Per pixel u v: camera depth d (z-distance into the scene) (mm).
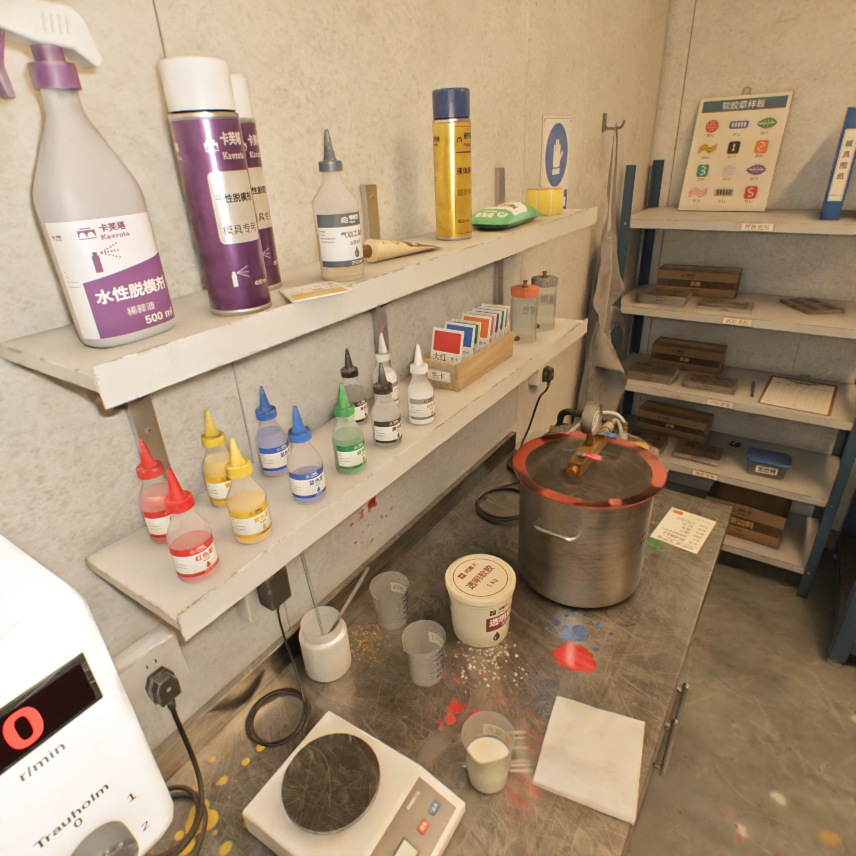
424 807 759
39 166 456
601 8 1570
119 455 692
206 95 511
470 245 942
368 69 893
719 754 1698
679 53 2092
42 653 219
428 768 847
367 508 1161
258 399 855
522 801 799
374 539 1208
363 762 788
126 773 264
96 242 479
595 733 877
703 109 2098
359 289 689
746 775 1640
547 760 843
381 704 949
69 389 627
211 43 674
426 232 1119
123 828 261
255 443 870
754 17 1935
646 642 1039
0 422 578
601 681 969
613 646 1034
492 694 956
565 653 1025
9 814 222
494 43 1170
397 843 719
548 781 815
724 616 2180
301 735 905
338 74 845
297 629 1029
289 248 841
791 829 1508
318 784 763
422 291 1152
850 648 1894
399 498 1256
